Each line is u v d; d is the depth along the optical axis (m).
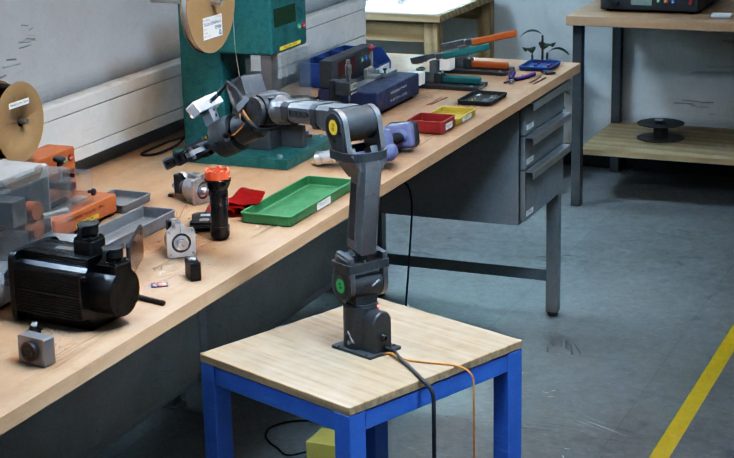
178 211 3.649
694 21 6.413
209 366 2.930
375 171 2.831
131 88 4.136
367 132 2.841
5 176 3.117
